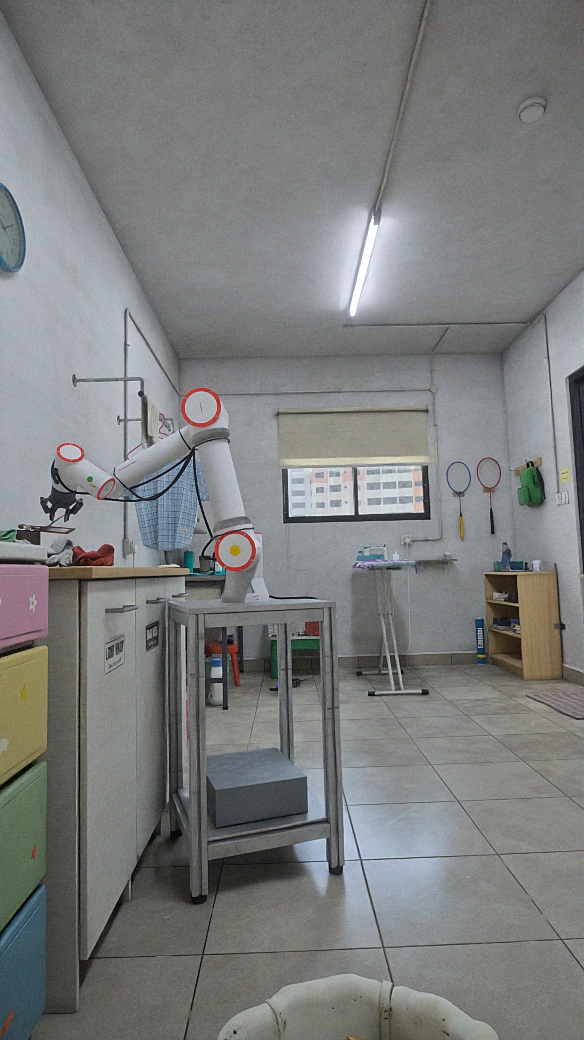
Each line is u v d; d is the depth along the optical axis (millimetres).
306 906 1461
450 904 1450
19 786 967
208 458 1693
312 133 2567
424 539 5105
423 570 5098
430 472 5184
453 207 3129
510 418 5145
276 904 1473
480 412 5244
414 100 2397
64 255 2509
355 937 1330
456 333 4838
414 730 3025
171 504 3096
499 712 3340
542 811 1982
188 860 1714
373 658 5009
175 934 1359
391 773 2399
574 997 1120
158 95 2335
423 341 4992
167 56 2157
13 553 989
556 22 2057
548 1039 1021
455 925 1363
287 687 2045
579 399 4077
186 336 4747
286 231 3313
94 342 2890
